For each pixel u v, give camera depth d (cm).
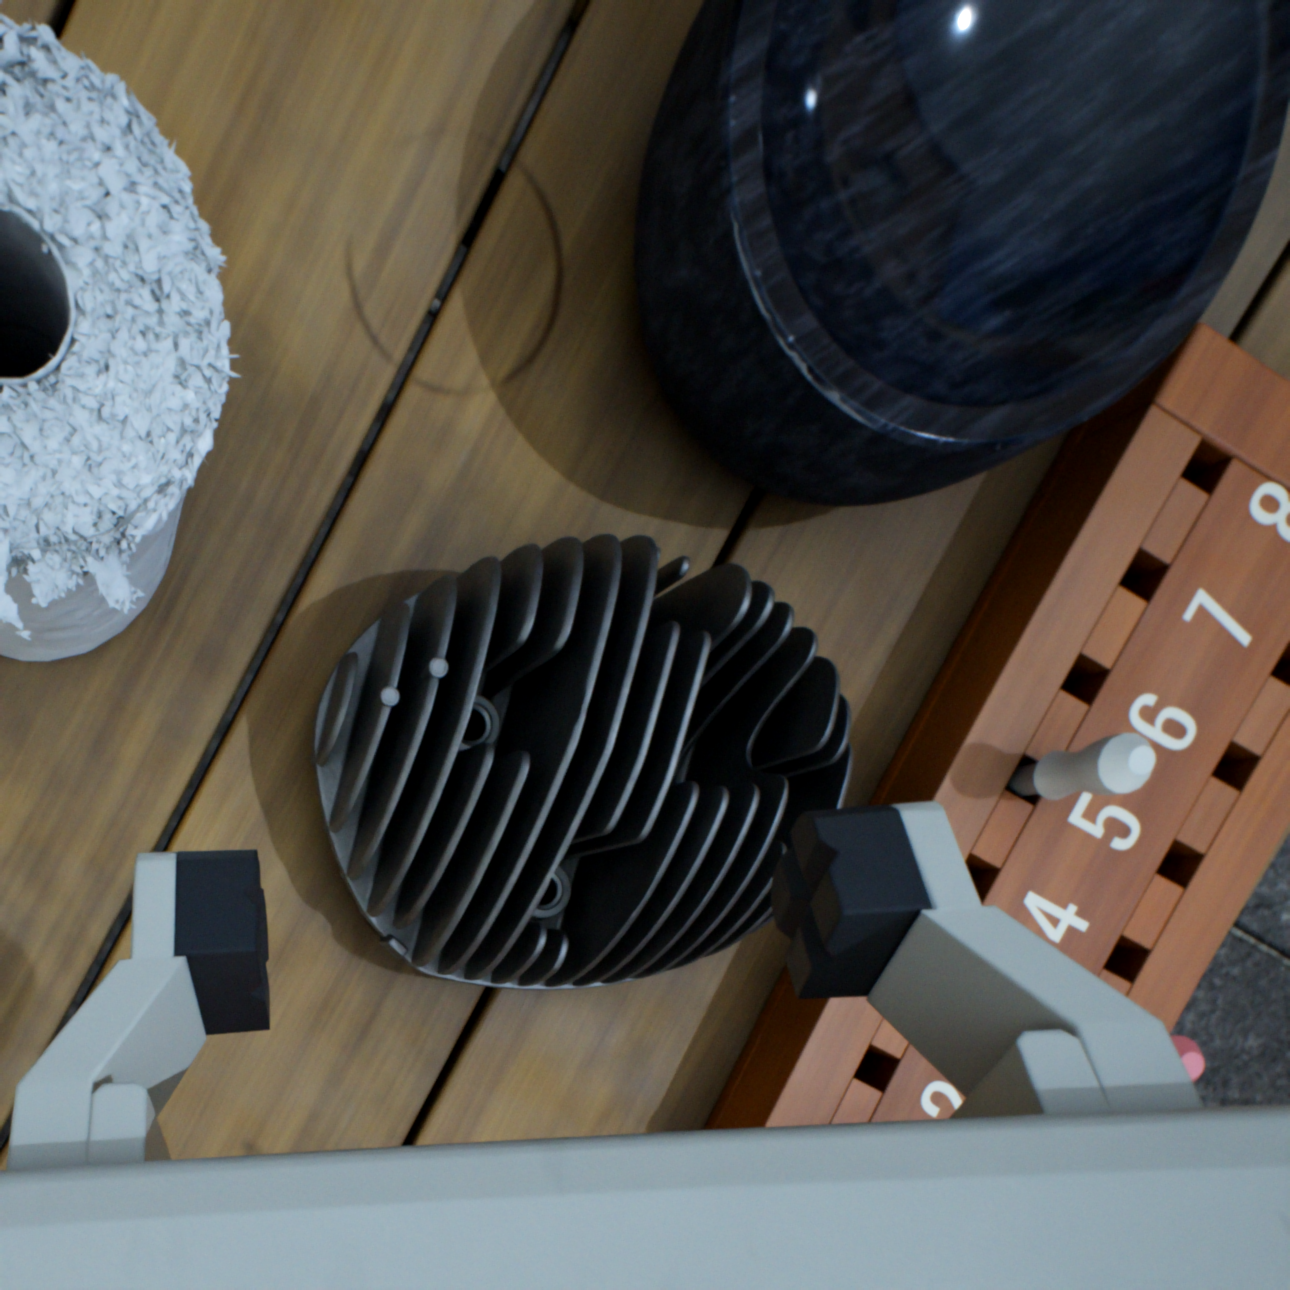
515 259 39.4
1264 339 45.2
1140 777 37.6
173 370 26.5
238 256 37.6
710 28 33.6
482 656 33.2
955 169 37.0
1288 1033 139.5
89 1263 11.3
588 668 32.8
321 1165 11.8
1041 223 37.1
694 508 41.4
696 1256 11.1
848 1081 40.9
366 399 38.7
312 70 37.6
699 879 35.6
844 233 36.0
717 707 37.4
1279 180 44.7
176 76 36.8
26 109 25.6
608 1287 11.0
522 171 39.2
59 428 26.1
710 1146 11.8
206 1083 39.5
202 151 37.1
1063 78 36.7
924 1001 14.8
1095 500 40.8
